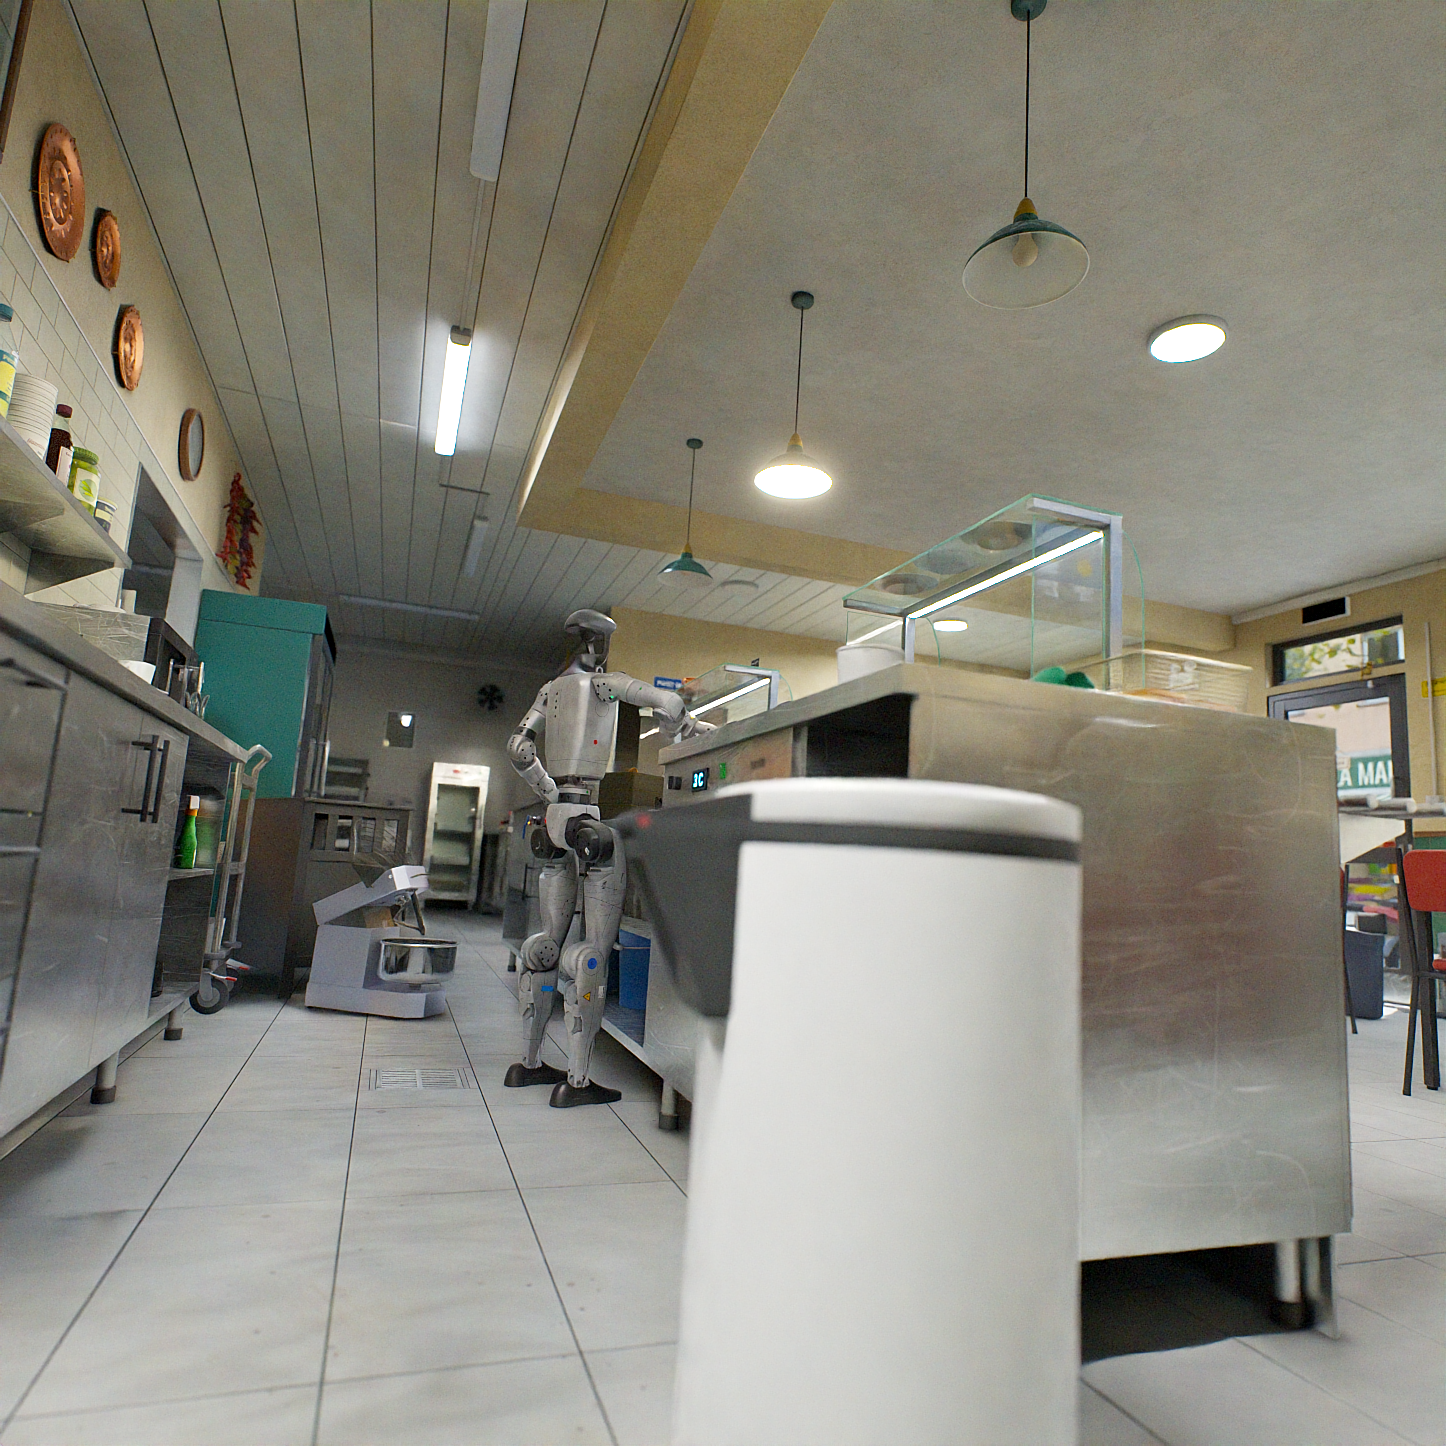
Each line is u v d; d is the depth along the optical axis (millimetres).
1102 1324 1328
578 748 2472
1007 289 2408
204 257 3679
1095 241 3274
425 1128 2063
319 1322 1198
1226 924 1350
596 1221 1592
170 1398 1017
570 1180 1787
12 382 2041
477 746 10415
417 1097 2317
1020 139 2848
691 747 2041
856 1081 703
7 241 2428
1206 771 1372
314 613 5224
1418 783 6005
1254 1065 1337
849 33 2526
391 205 3315
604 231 3384
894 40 2538
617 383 3941
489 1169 1821
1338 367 3945
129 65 2780
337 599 8678
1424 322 3609
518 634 9604
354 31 2616
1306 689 6842
